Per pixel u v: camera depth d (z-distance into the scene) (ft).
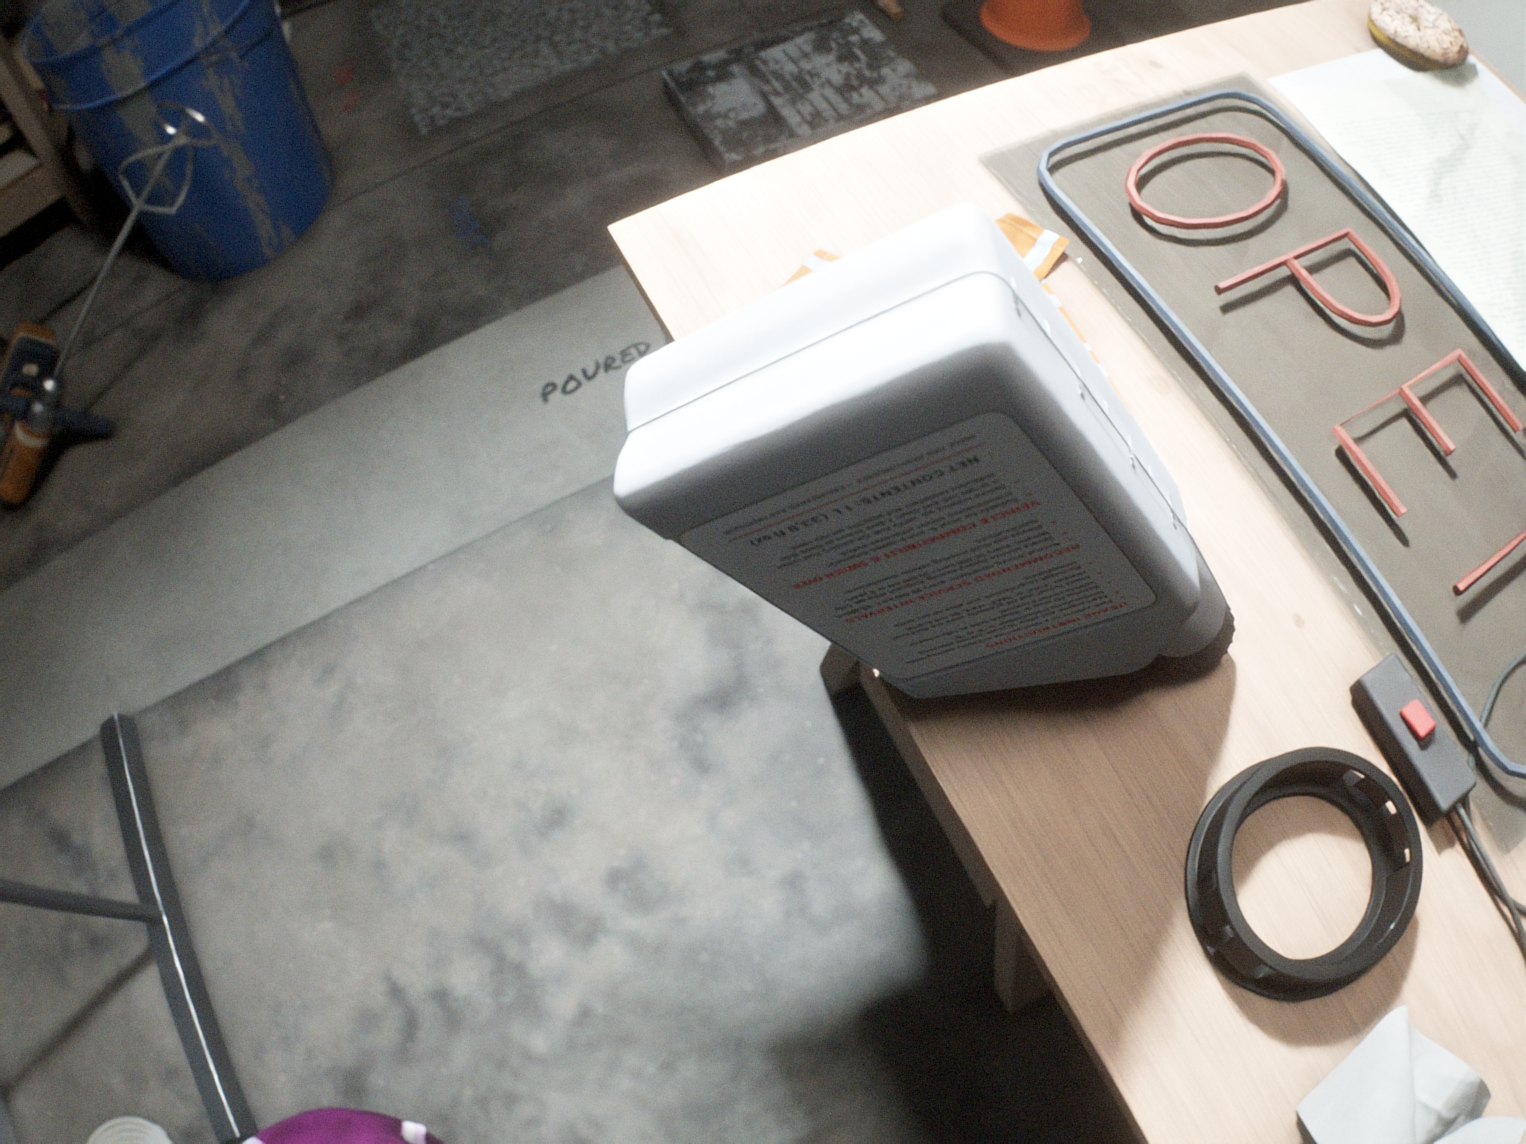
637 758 4.176
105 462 5.059
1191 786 1.506
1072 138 2.068
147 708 4.382
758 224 2.051
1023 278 1.029
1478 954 1.328
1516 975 1.300
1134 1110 1.299
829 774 4.100
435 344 5.190
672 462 1.087
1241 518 1.699
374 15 6.730
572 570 4.564
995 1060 3.558
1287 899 1.413
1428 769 1.412
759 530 1.163
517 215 5.562
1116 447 1.131
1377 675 1.490
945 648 1.403
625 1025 3.705
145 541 4.792
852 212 2.051
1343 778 1.474
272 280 5.530
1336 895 1.406
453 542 4.655
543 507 4.714
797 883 3.917
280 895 3.977
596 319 5.164
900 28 6.130
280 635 4.505
